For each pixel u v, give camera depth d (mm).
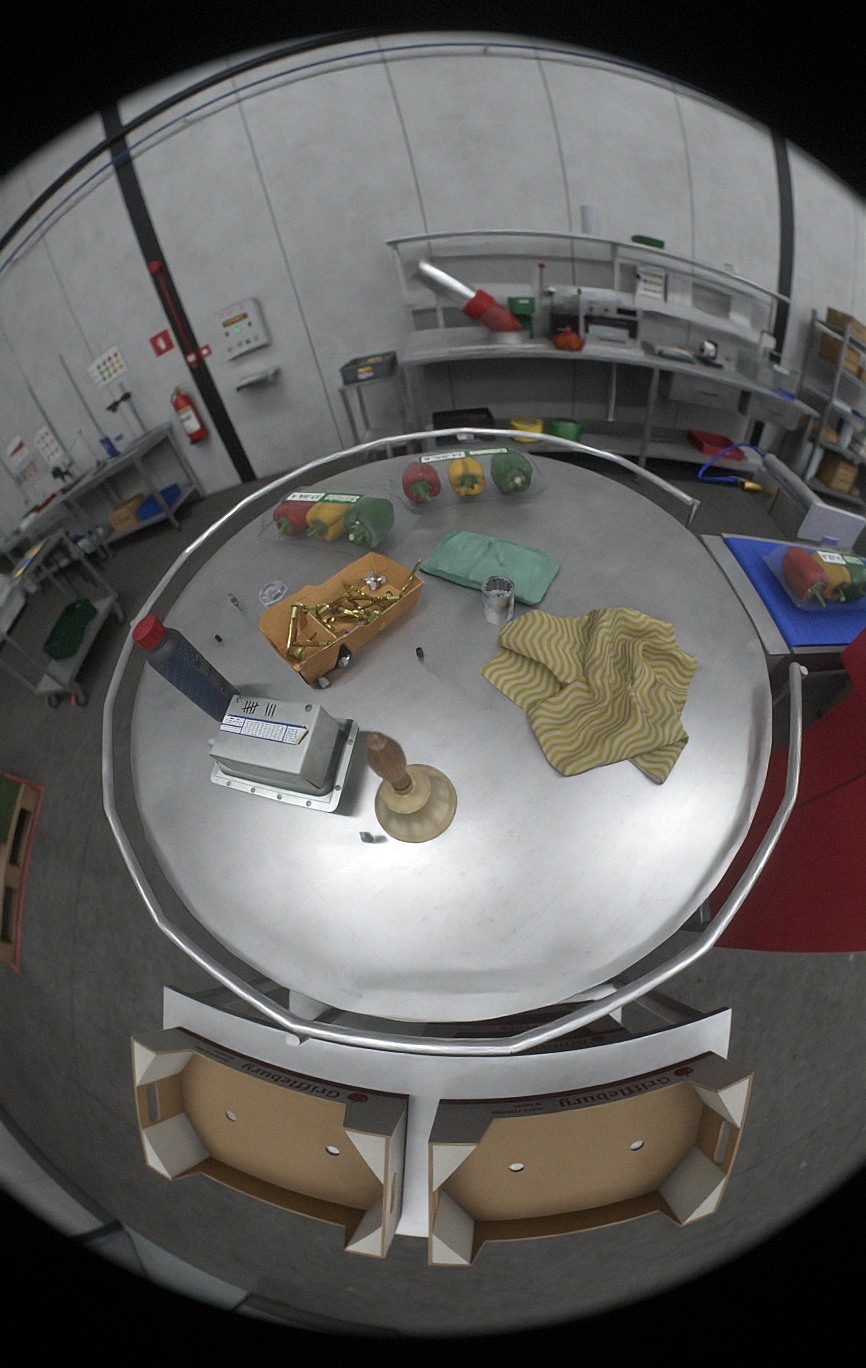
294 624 491
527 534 551
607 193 694
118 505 2728
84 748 1614
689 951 198
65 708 1836
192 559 2392
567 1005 636
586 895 284
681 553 488
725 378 1254
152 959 983
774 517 570
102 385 1795
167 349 1731
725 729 336
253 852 352
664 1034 286
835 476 1638
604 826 315
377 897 315
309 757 312
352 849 343
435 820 332
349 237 1225
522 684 410
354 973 276
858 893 222
